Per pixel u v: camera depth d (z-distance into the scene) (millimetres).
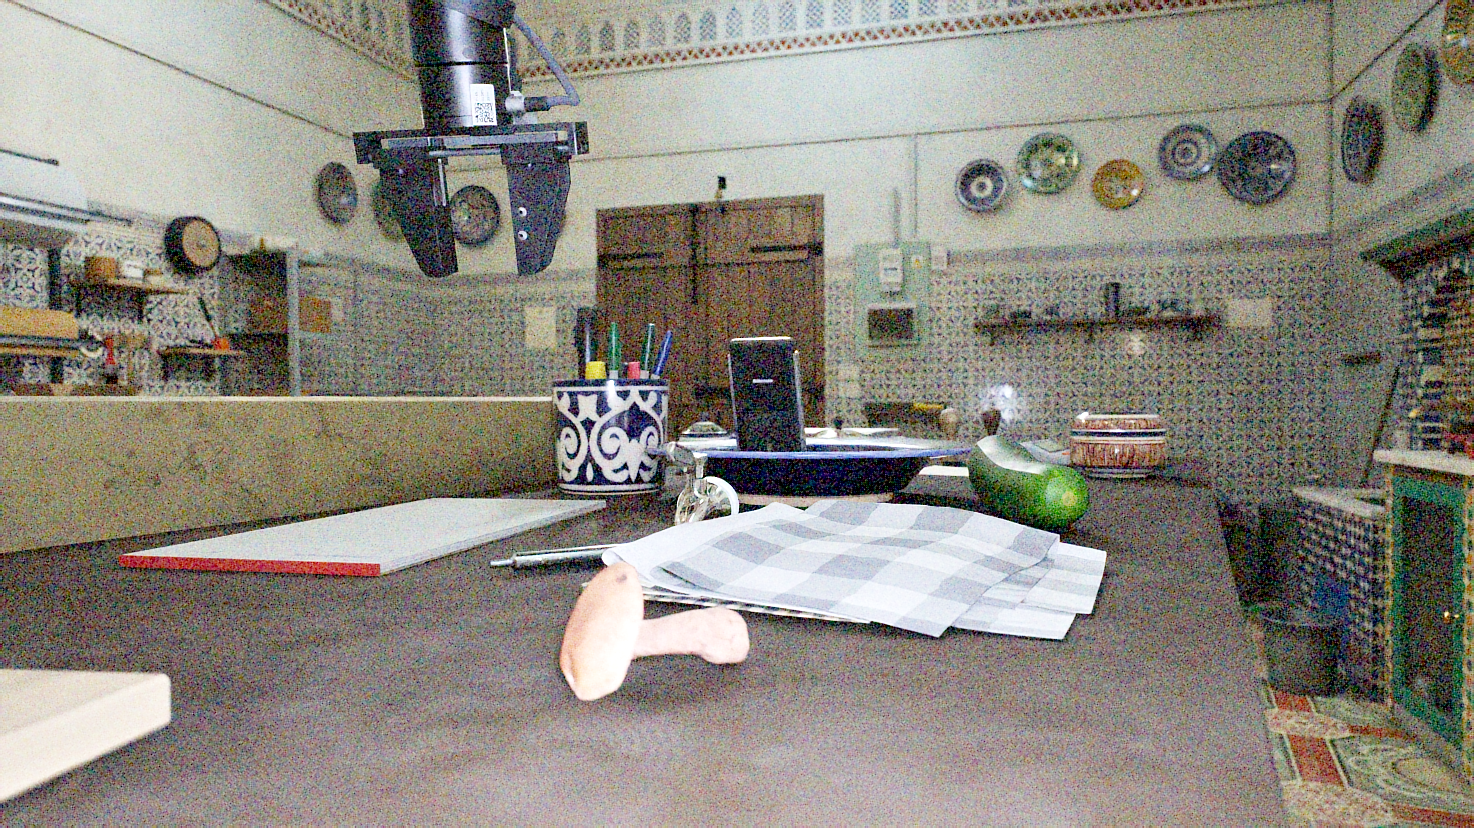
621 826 185
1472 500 2530
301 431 766
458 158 6525
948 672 289
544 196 617
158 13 4417
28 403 599
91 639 339
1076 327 5504
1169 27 5352
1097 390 5482
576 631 269
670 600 384
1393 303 4336
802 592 370
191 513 698
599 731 239
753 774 211
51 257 3889
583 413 857
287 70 5216
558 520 665
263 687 280
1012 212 5591
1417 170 4100
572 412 862
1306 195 5192
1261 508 5023
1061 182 5480
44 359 3879
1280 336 5231
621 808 194
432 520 633
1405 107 4127
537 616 370
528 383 6413
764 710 255
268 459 744
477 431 930
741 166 6009
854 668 294
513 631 346
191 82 4596
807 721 246
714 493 575
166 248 4419
